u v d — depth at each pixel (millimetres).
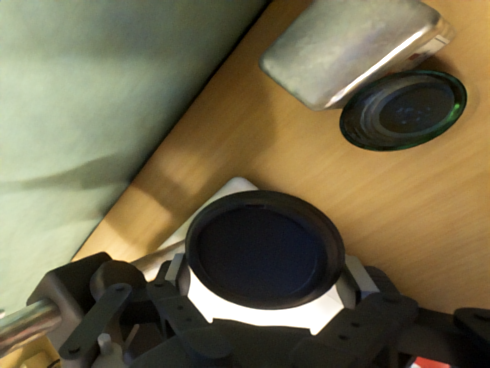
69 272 259
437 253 302
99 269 241
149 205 465
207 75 378
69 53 248
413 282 315
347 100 267
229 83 368
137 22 263
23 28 215
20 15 208
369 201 318
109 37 258
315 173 337
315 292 168
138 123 373
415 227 305
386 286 162
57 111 286
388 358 129
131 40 273
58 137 313
